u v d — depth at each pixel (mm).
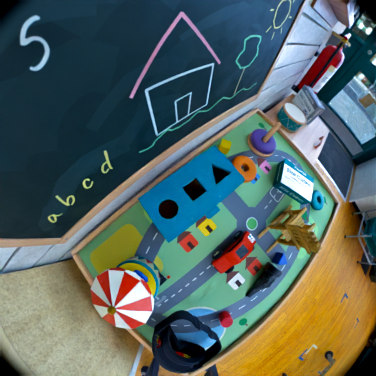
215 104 277
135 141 207
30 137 79
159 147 273
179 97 190
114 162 208
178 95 185
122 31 69
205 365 223
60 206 175
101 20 52
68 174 149
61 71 64
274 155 445
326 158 1054
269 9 100
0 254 111
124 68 101
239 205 389
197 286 321
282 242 324
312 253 341
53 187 141
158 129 223
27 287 160
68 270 321
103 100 115
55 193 150
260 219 378
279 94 627
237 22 111
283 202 395
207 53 142
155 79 136
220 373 497
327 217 381
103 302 173
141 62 106
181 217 264
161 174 421
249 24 121
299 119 515
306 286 708
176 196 276
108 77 98
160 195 275
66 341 141
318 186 417
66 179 152
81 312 244
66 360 102
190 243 356
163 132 240
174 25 87
